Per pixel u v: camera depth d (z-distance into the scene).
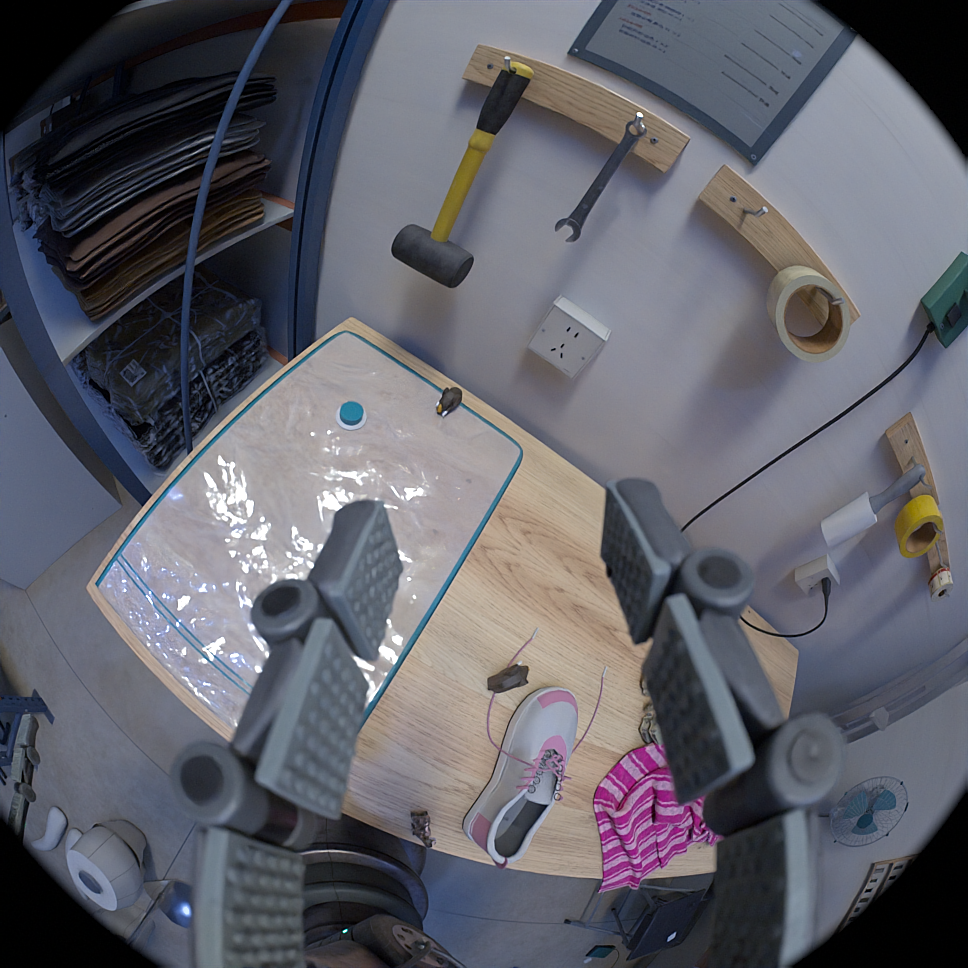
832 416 0.358
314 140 0.379
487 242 0.461
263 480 0.465
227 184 0.316
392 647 0.432
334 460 0.517
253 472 0.464
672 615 0.055
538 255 0.445
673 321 0.420
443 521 0.535
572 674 0.492
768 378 0.392
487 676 0.454
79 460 0.662
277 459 0.485
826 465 0.407
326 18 0.183
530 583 0.538
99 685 0.640
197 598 0.364
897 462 0.308
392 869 0.460
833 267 0.237
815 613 0.611
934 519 0.239
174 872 0.364
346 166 0.434
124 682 0.703
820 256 0.241
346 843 0.485
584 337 0.470
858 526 0.348
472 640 0.471
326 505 0.484
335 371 0.583
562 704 0.417
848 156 0.122
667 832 0.376
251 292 0.759
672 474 0.596
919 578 0.352
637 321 0.447
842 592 0.524
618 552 0.086
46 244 0.172
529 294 0.496
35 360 0.167
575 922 0.658
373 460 0.538
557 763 0.352
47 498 0.587
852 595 0.509
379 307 0.636
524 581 0.536
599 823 0.375
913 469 0.257
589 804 0.395
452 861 0.803
